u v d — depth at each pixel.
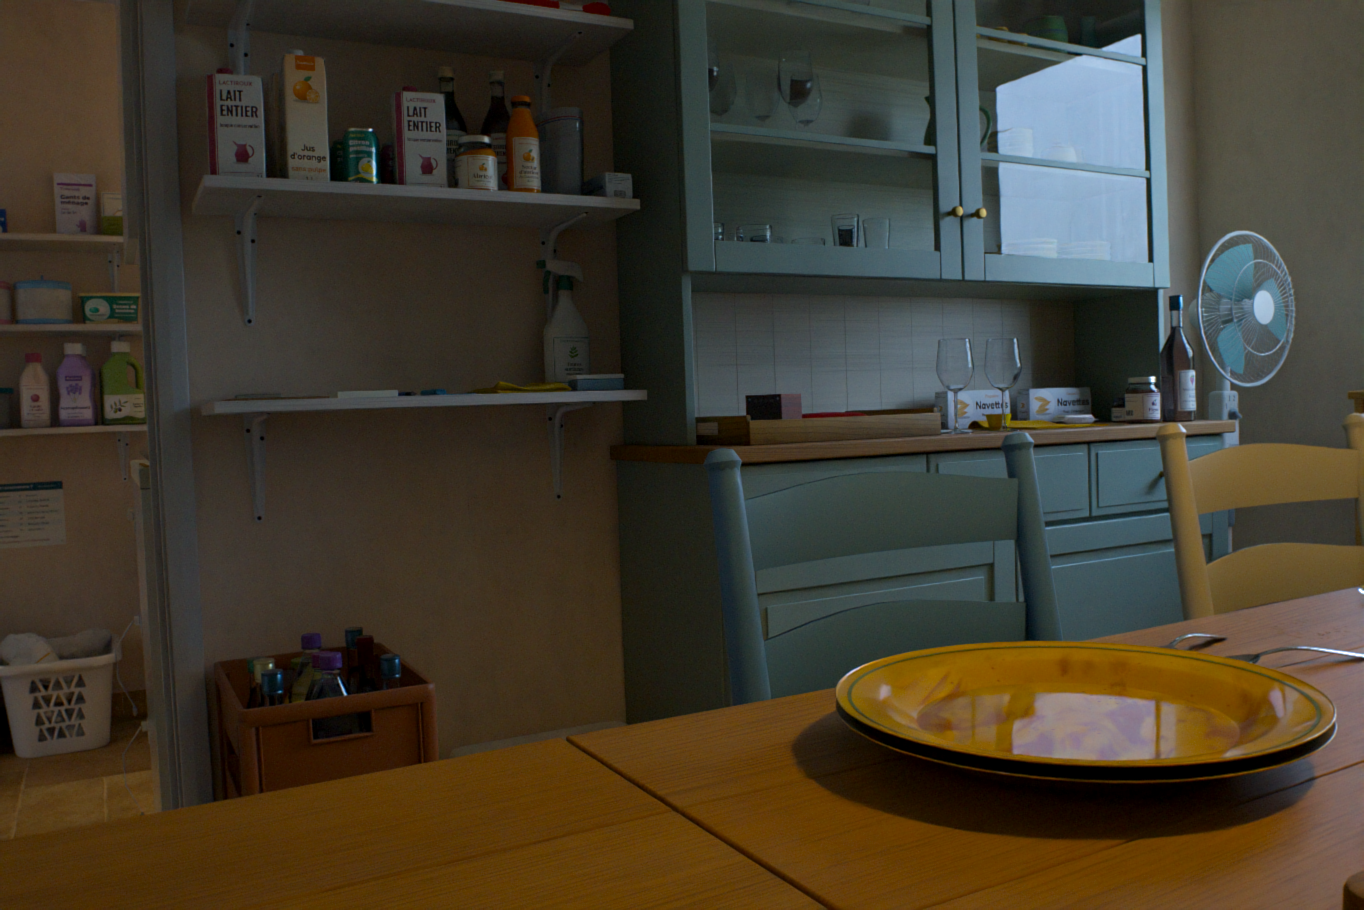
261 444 2.014
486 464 2.218
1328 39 2.834
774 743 0.647
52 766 3.129
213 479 1.978
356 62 2.080
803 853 0.484
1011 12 2.832
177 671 1.945
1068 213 2.939
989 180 2.618
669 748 0.645
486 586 2.223
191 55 1.943
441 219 2.114
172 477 1.934
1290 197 2.960
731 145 2.189
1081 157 2.783
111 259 3.649
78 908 0.454
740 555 0.928
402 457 2.138
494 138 2.112
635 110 2.220
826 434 2.086
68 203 3.557
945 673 0.704
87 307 3.467
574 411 2.304
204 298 1.964
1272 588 1.337
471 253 2.194
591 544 2.328
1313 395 2.935
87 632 3.488
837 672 1.012
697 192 2.073
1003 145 2.611
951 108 2.359
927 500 1.075
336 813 0.559
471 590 2.208
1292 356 2.983
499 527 2.233
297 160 1.844
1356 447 1.387
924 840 0.492
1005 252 2.668
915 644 1.060
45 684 3.218
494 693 2.235
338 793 0.589
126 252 2.143
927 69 2.597
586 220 2.189
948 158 2.357
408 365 2.140
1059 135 2.919
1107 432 2.388
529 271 2.252
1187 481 1.228
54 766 3.129
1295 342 2.973
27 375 3.384
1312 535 2.957
